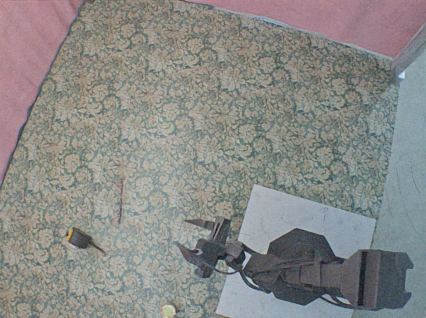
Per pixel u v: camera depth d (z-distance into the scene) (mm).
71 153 1070
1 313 957
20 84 1012
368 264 560
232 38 1151
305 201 1013
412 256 1743
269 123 1081
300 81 1112
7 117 1006
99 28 1172
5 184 1051
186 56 1138
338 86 1107
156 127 1084
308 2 1015
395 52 1096
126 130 1084
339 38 1122
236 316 943
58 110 1104
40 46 1052
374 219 997
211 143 1069
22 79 1016
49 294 972
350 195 1026
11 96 1000
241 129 1078
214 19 1170
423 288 1701
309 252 844
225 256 807
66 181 1050
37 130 1090
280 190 1034
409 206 1806
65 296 971
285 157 1056
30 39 988
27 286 977
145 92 1111
